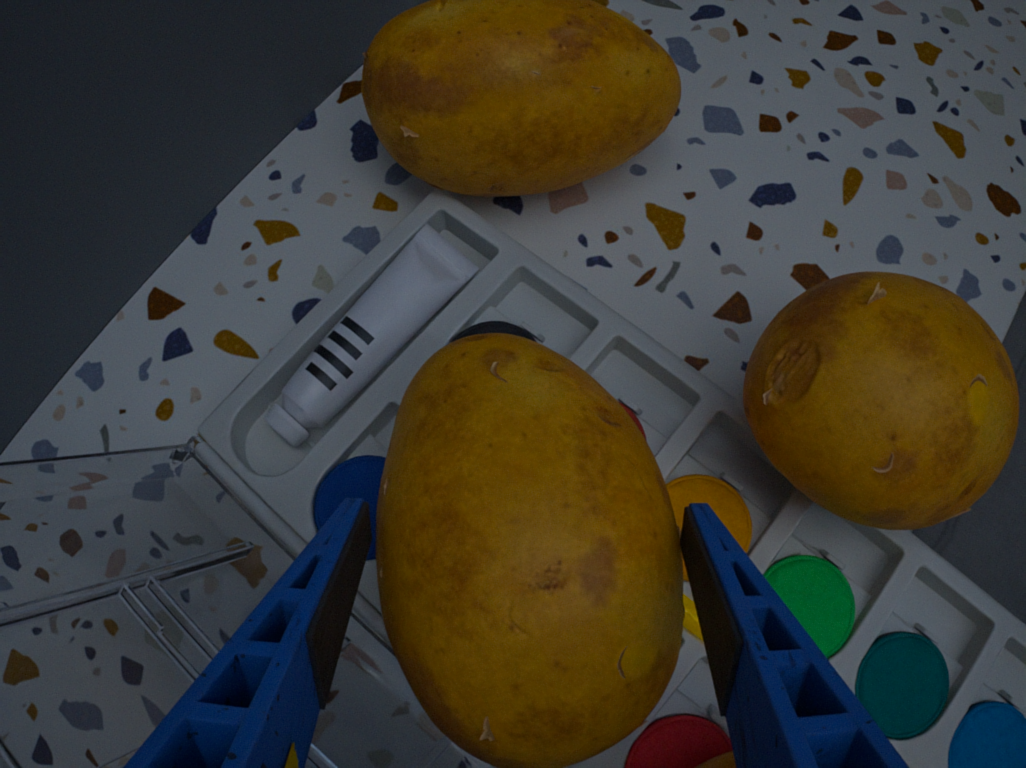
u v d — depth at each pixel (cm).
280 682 9.8
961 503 15.3
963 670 17.7
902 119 26.3
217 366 23.7
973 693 17.0
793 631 10.8
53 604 13.3
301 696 10.7
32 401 23.1
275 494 20.4
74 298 22.4
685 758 17.3
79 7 16.6
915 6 28.8
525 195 25.5
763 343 16.6
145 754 8.1
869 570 19.6
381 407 21.2
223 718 9.0
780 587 18.8
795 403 15.1
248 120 24.8
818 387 14.7
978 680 17.2
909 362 14.1
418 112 20.3
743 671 10.7
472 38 19.5
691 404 21.7
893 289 15.4
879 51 27.7
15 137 17.2
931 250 24.1
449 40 19.6
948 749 16.6
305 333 22.2
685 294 23.8
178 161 23.2
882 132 26.1
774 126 26.3
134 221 23.0
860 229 24.5
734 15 28.6
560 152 21.3
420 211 23.6
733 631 11.1
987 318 23.0
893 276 16.2
